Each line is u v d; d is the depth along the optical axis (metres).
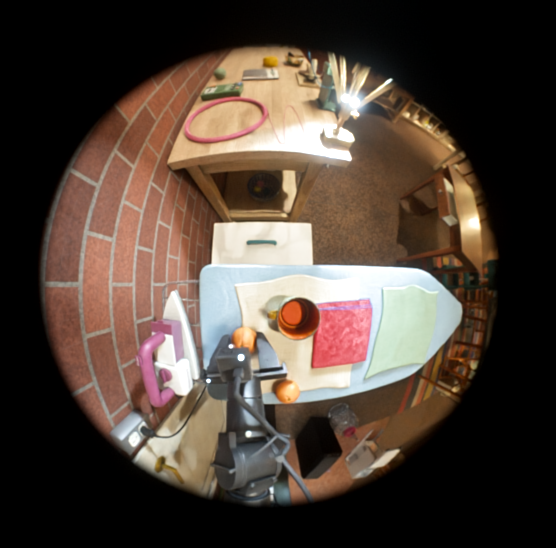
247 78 0.380
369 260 1.219
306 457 0.780
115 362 0.209
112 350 0.209
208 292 0.324
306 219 1.233
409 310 0.322
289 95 0.386
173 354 0.263
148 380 0.191
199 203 0.669
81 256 0.153
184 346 0.311
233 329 0.320
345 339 0.311
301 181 0.622
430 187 1.288
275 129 0.370
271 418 0.399
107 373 0.179
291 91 0.388
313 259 1.216
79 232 0.143
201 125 0.372
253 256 0.635
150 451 0.183
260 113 0.376
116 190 0.211
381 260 1.221
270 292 0.324
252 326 0.320
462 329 1.182
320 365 0.307
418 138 1.355
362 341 0.310
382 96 1.153
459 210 0.527
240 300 0.322
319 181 1.255
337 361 0.308
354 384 0.313
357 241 1.227
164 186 0.385
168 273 0.464
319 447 0.745
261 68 0.407
